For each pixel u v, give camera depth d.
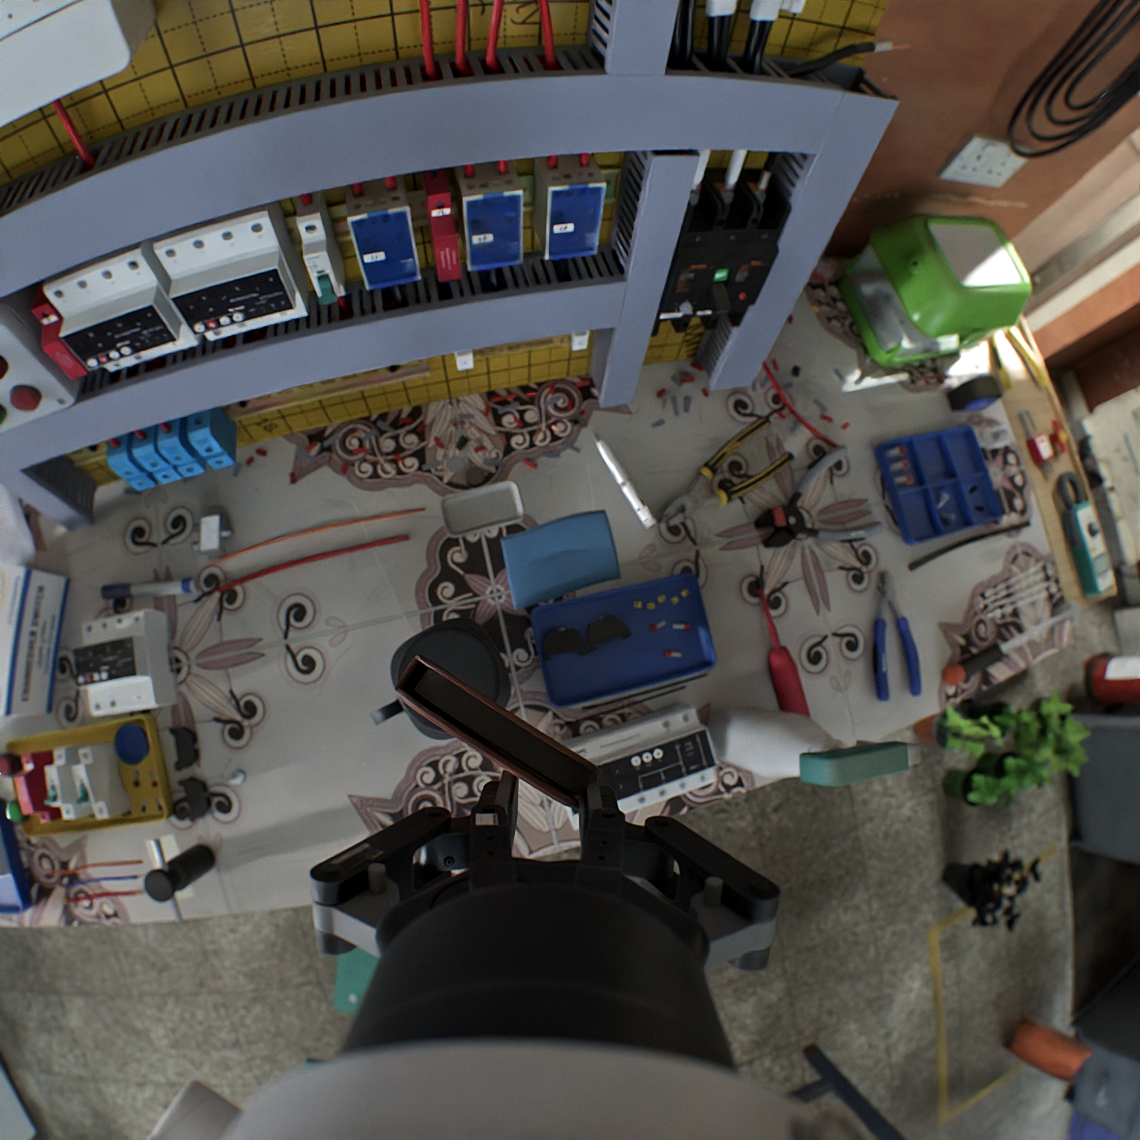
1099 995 1.365
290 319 0.454
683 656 0.651
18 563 0.569
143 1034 1.044
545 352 0.645
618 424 0.700
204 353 0.481
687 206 0.425
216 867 0.544
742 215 0.456
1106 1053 1.107
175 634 0.587
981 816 1.443
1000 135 0.544
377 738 0.597
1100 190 1.159
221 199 0.305
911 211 0.713
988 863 1.251
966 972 1.342
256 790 0.568
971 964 1.348
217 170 0.286
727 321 0.618
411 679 0.223
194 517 0.615
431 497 0.655
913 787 1.434
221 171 0.287
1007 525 0.753
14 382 0.341
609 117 0.333
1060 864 1.445
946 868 1.389
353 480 0.647
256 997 1.126
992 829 1.439
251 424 0.606
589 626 0.637
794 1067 1.238
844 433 0.740
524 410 0.688
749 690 0.657
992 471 0.768
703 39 0.333
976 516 0.743
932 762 1.455
